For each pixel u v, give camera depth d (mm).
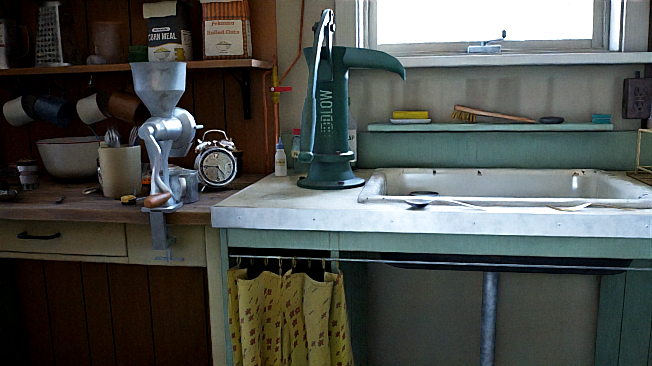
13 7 1787
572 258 1117
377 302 1739
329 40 1249
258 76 1688
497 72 1562
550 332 1657
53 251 1356
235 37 1520
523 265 1051
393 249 1107
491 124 1507
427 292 1705
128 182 1377
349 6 1591
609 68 1507
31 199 1371
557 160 1547
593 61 1466
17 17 1801
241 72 1695
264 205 1147
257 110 1706
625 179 1377
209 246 1270
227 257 1178
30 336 2002
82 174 1593
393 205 1122
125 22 1736
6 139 1884
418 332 1731
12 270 1954
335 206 1123
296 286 1110
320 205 1136
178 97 1196
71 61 1646
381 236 1107
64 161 1560
